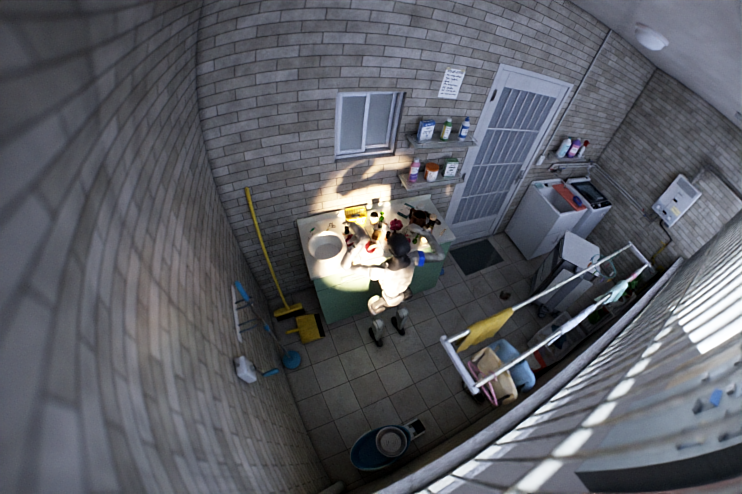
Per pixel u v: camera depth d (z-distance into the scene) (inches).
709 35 22.16
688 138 104.91
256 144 44.74
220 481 11.83
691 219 114.37
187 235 25.78
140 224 12.10
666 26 31.74
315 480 43.87
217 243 40.33
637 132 123.63
